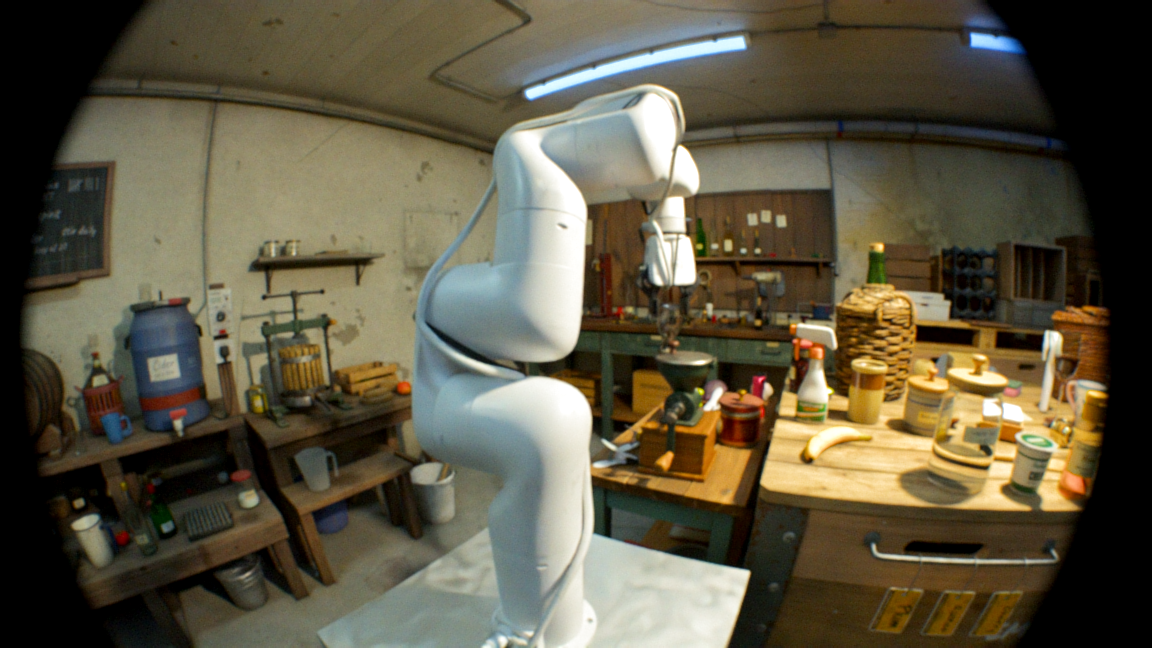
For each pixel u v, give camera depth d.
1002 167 1.388
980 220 1.586
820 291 2.345
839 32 1.100
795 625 0.463
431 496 1.749
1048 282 1.012
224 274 1.435
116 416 0.776
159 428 0.924
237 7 0.753
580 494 0.355
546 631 0.350
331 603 1.143
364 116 1.902
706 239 2.750
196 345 1.103
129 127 0.858
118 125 0.806
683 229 0.776
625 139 0.349
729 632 0.361
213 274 1.385
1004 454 0.372
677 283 0.794
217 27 0.801
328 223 1.903
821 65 1.415
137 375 0.881
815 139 2.186
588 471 0.393
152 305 0.900
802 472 0.507
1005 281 1.149
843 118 1.969
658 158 0.364
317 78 1.459
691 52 1.446
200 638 0.751
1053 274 0.959
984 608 0.275
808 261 2.302
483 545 0.571
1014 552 0.256
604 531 0.774
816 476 0.487
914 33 0.898
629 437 0.913
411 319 2.463
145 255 1.070
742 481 0.659
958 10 0.634
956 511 0.319
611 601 0.442
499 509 0.336
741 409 0.789
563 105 2.251
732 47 1.346
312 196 1.793
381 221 2.198
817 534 0.441
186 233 1.235
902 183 1.893
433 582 0.474
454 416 0.338
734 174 2.574
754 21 1.192
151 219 1.068
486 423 0.324
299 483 1.338
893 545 0.375
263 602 1.031
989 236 1.564
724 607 0.404
